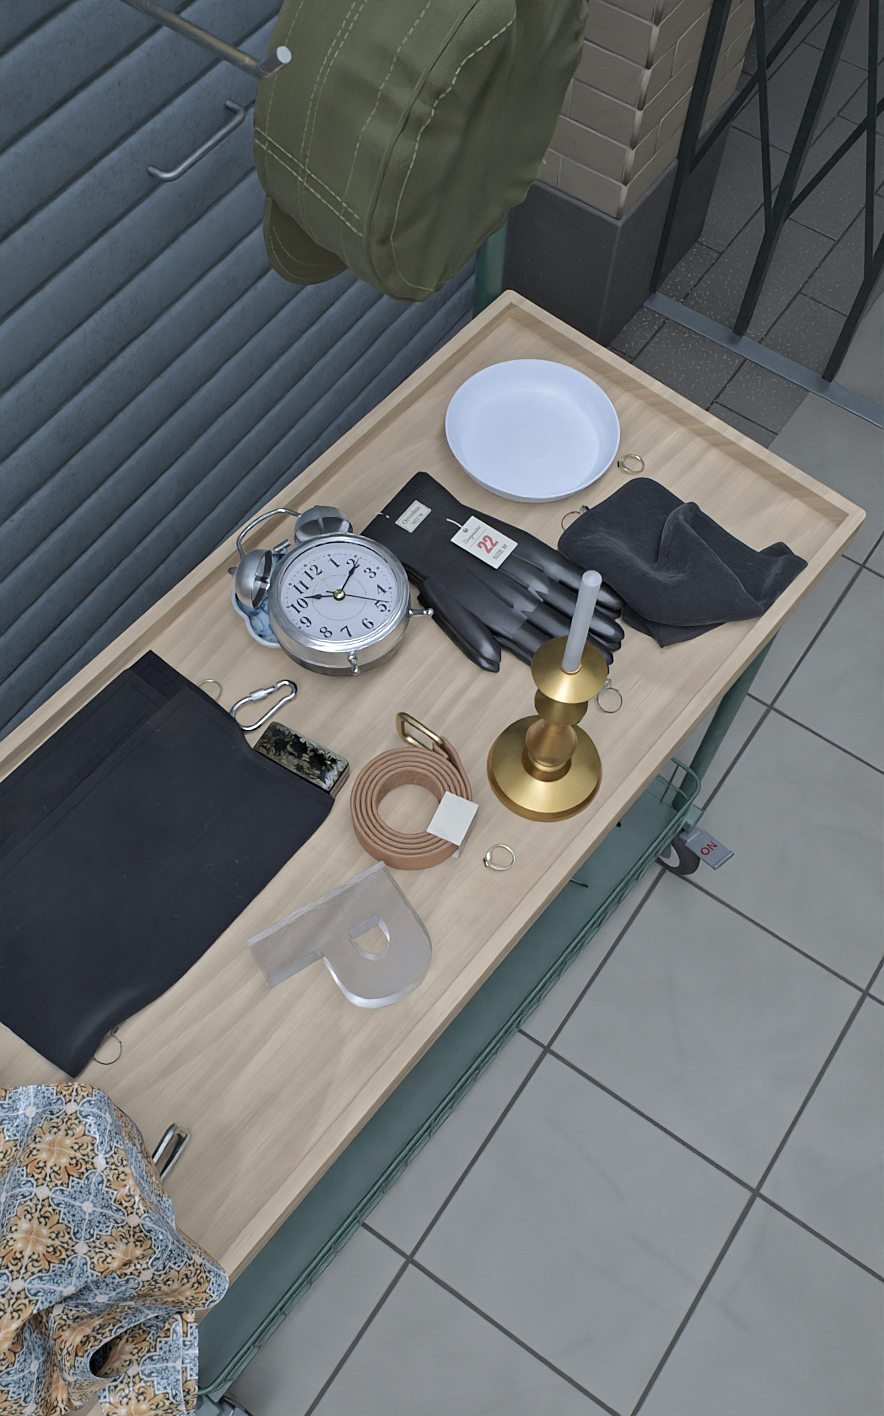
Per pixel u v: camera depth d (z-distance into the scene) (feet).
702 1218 5.237
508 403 3.825
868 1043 5.577
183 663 3.406
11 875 3.112
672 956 5.725
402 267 2.319
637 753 3.327
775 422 7.117
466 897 3.137
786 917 5.824
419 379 3.775
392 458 3.732
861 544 6.763
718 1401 4.938
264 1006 3.002
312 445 6.401
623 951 5.729
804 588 3.487
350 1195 4.744
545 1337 5.022
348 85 2.026
